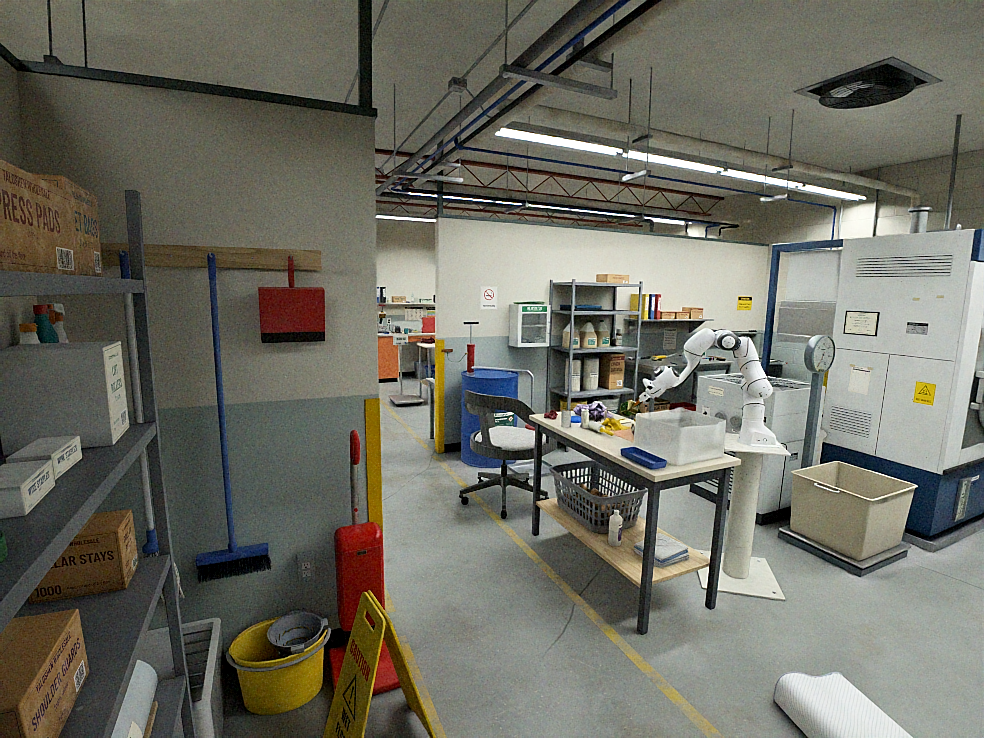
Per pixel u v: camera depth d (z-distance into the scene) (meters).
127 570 1.156
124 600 1.098
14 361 0.951
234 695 1.952
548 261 5.261
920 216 3.440
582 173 6.078
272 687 1.840
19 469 0.765
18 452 0.844
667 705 1.949
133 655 0.936
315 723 1.837
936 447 3.142
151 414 1.242
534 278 5.221
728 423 3.747
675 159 4.222
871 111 3.727
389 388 8.385
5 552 0.596
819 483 3.079
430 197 4.766
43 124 1.553
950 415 3.063
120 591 1.131
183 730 1.385
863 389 3.554
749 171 4.538
